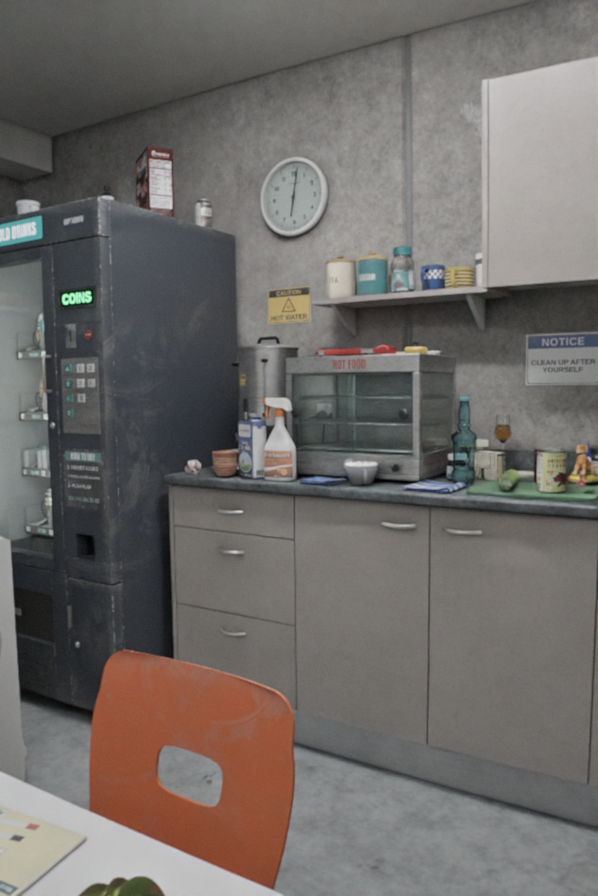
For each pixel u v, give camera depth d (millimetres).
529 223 2049
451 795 2047
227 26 2410
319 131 2705
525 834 1856
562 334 2307
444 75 2435
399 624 2075
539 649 1867
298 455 2350
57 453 2460
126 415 2405
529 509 1828
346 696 2191
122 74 2774
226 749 993
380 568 2092
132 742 1077
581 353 2282
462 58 2397
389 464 2182
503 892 1639
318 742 2320
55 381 2434
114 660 1108
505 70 2326
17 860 688
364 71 2587
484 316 2427
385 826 1907
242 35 2476
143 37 2476
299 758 2272
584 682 1812
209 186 2997
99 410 2332
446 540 1977
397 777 2150
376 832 1881
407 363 2122
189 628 2505
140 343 2449
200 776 2170
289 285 2835
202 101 2978
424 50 2463
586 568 1787
